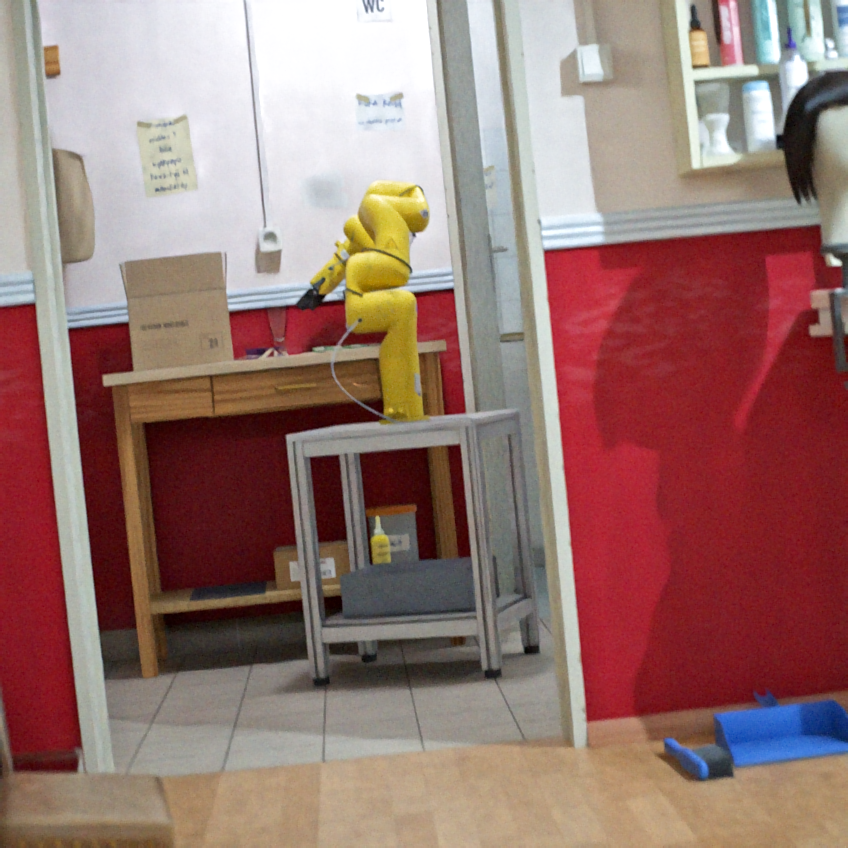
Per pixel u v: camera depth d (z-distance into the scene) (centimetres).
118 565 591.1
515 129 397.3
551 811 346.8
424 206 530.3
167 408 549.4
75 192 576.1
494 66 745.4
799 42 389.4
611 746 396.8
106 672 568.4
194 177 588.2
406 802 365.8
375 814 358.4
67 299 588.0
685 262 396.9
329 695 493.1
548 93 394.7
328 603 594.0
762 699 394.2
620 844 318.7
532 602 525.1
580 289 396.2
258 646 592.8
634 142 395.7
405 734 432.3
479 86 745.4
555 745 403.8
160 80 587.0
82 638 393.6
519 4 393.9
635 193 396.0
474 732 426.6
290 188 589.6
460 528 594.9
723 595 399.4
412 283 590.8
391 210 522.1
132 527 549.6
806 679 400.6
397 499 593.9
